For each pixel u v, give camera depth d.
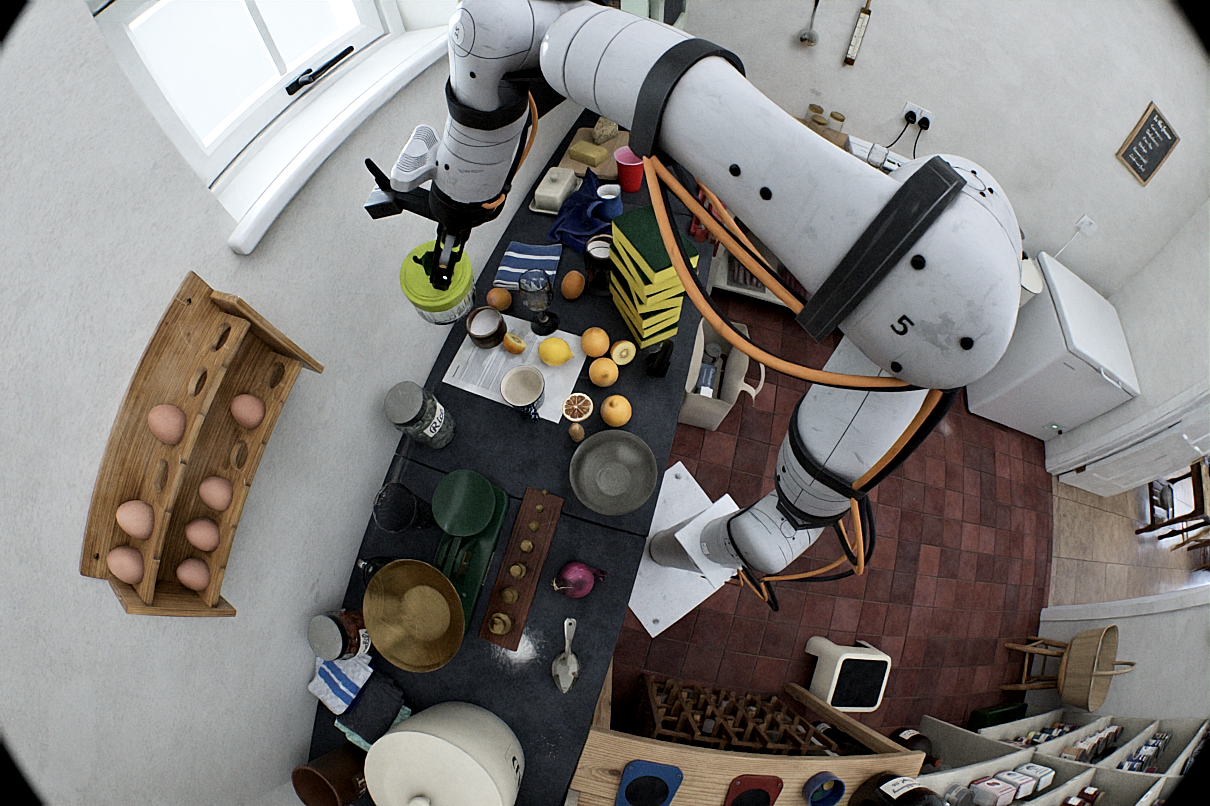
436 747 0.429
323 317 0.538
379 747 0.422
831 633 1.370
